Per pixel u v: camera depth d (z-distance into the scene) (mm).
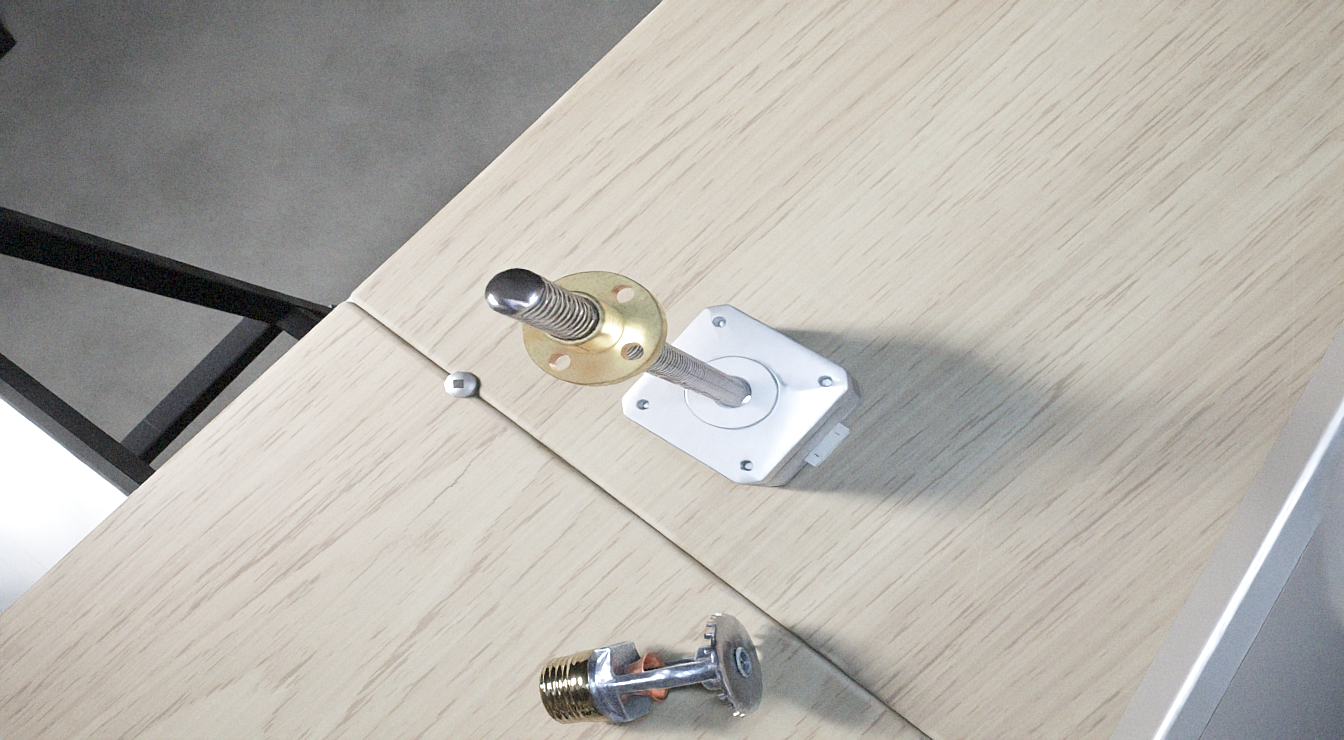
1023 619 321
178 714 370
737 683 310
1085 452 323
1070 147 336
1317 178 321
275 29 1456
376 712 356
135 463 551
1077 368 327
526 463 358
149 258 982
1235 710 274
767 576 337
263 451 377
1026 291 333
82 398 1438
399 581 361
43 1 1537
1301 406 302
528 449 358
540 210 369
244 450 379
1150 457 320
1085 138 336
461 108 1386
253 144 1439
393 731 354
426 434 366
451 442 364
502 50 1385
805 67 357
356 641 361
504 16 1391
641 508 348
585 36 1365
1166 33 335
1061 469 324
